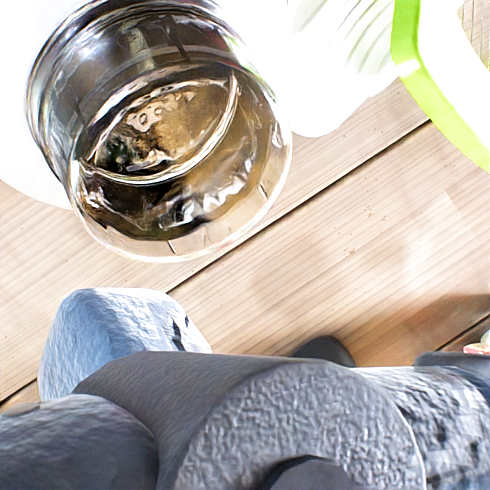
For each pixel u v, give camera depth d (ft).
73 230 1.519
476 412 0.211
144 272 1.610
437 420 0.204
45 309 1.585
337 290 1.777
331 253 1.722
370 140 1.611
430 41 1.071
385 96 1.572
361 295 1.804
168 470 0.165
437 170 1.696
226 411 0.170
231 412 0.171
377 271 1.784
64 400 0.184
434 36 1.079
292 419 0.177
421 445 0.199
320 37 1.346
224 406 0.170
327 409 0.181
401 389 0.208
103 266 1.576
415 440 0.199
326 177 1.624
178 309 0.358
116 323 0.335
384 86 1.442
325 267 1.736
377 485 0.186
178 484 0.165
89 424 0.173
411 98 1.591
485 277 1.890
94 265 1.569
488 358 0.226
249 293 1.711
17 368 1.634
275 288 1.725
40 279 1.549
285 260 1.696
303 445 0.178
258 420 0.173
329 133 1.577
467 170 1.720
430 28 1.076
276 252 1.680
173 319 0.349
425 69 1.056
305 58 1.375
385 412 0.188
